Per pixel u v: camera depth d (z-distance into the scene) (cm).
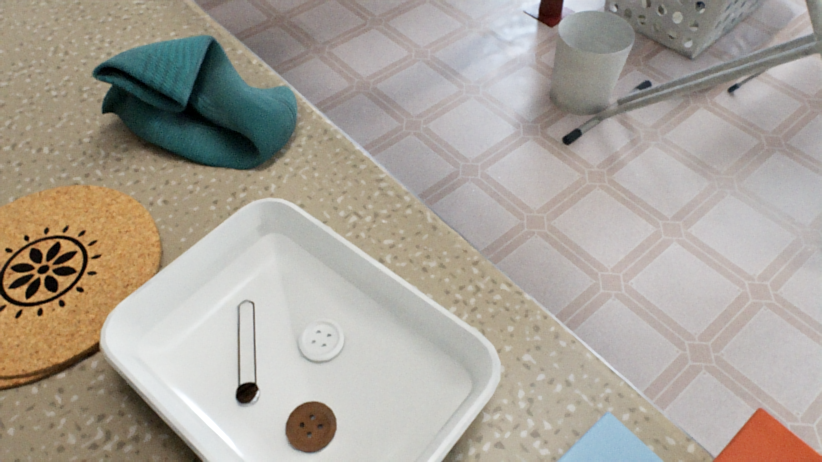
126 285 24.3
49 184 28.6
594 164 151.7
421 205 27.3
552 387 22.0
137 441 21.0
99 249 25.5
